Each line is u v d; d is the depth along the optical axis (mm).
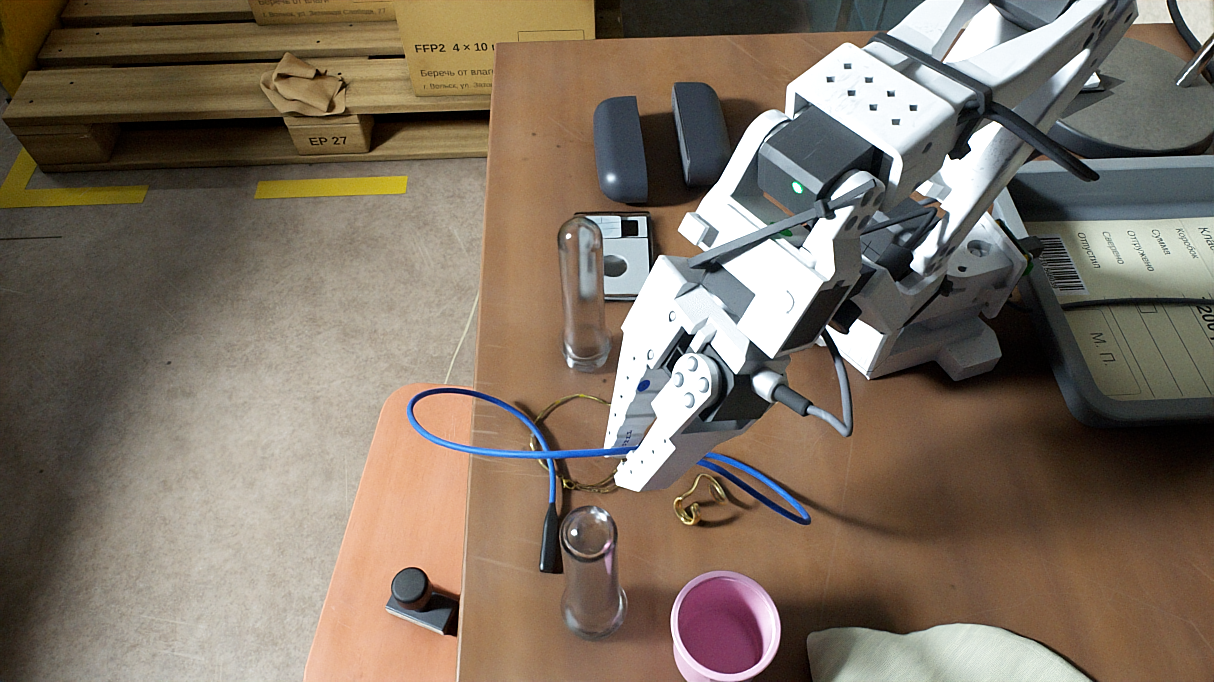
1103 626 420
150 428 1347
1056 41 309
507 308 540
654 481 359
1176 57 661
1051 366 504
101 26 1783
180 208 1635
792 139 293
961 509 457
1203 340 514
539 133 638
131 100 1605
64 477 1296
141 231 1600
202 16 1782
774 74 679
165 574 1206
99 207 1638
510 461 475
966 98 296
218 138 1721
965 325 501
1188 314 526
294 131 1636
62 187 1671
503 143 632
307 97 1560
